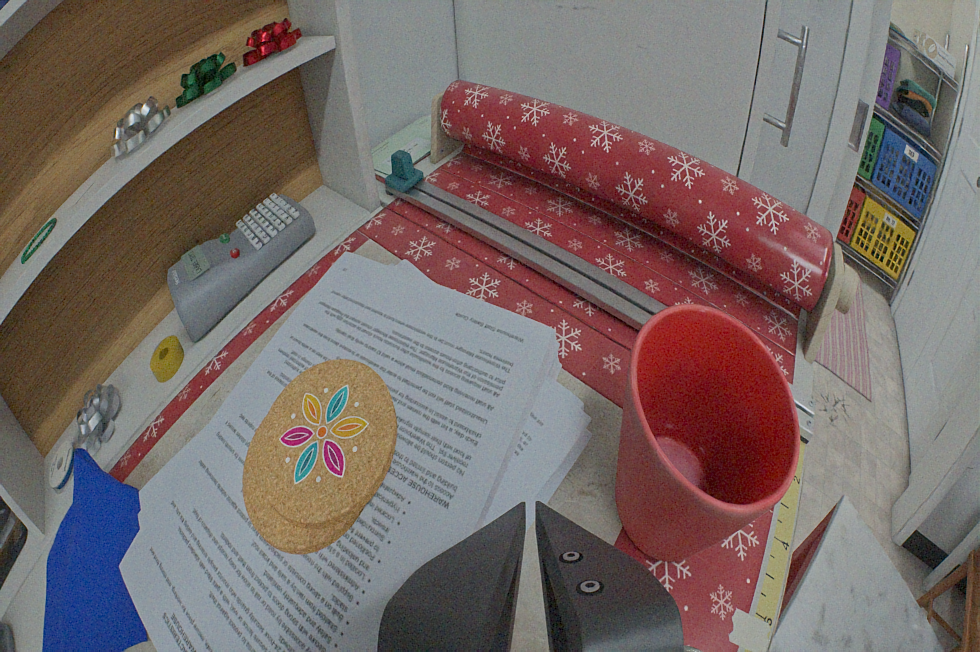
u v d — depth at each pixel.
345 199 0.526
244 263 0.398
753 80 0.388
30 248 0.196
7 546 0.168
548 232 0.446
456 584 0.076
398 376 0.265
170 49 0.308
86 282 0.295
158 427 0.303
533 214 0.469
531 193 0.499
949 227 0.937
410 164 0.492
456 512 0.206
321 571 0.185
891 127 1.384
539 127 0.439
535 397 0.259
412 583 0.075
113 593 0.188
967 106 0.704
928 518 0.699
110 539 0.206
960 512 0.567
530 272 0.405
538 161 0.454
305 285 0.417
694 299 0.369
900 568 0.772
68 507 0.233
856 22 0.501
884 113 1.405
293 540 0.187
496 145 0.485
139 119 0.259
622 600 0.065
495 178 0.528
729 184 0.331
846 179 0.714
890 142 1.255
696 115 0.467
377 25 0.544
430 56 0.653
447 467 0.223
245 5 0.365
